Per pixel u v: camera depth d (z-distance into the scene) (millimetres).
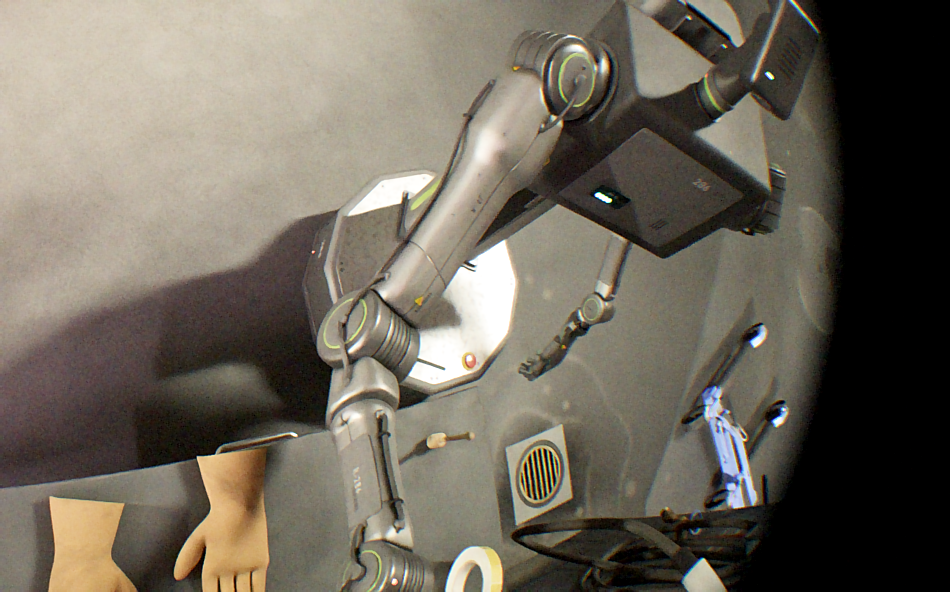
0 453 1656
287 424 1687
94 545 759
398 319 764
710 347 1721
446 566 766
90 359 1750
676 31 690
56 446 1666
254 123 2006
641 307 1789
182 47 2099
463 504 799
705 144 615
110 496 816
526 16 2219
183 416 1697
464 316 1531
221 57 2089
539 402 1687
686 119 624
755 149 615
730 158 607
